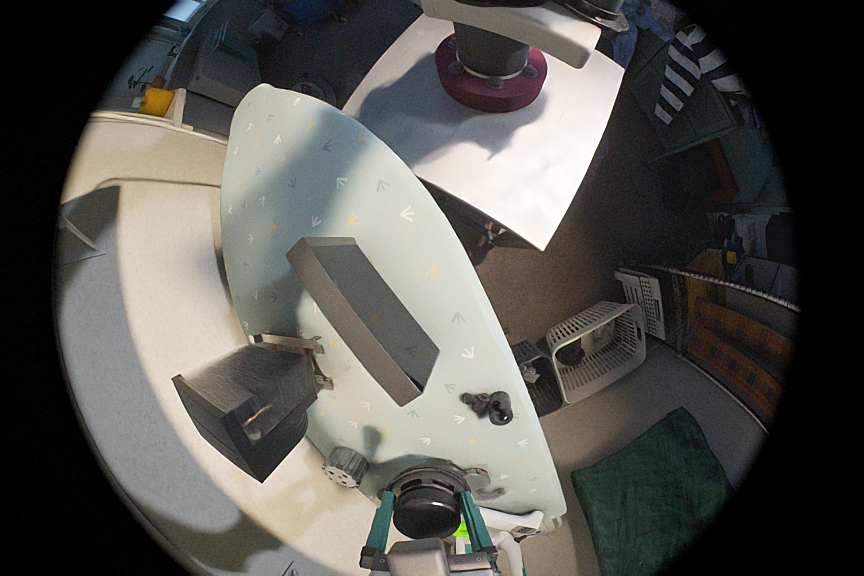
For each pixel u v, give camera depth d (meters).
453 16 0.124
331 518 0.238
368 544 0.096
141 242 0.152
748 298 0.161
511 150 0.283
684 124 0.361
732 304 0.239
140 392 0.097
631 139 0.741
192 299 0.232
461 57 0.210
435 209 0.198
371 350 0.144
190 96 0.458
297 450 0.284
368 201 0.206
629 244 0.859
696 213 0.687
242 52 0.636
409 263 0.209
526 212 0.295
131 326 0.115
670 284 0.641
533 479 0.228
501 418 0.197
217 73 0.517
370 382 0.241
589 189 0.850
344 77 0.976
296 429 0.166
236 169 0.235
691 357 0.509
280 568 0.087
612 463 0.406
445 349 0.216
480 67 0.209
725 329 0.254
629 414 0.570
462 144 0.295
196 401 0.102
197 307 0.237
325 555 0.164
